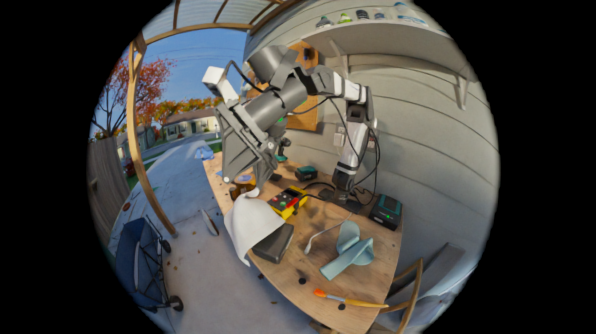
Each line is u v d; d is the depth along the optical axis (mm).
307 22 399
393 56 236
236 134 155
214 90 120
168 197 1525
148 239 379
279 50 123
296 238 323
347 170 384
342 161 399
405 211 426
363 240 268
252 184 534
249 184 520
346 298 137
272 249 229
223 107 119
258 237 237
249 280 718
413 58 163
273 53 115
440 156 243
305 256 266
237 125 137
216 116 121
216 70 93
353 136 358
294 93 164
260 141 177
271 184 610
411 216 398
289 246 296
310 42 340
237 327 249
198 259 759
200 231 1107
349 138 343
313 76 156
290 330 300
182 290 351
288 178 676
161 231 836
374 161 516
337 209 442
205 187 2045
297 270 227
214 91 129
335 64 468
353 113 349
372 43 226
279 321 379
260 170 336
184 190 1842
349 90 244
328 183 633
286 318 411
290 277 208
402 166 410
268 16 497
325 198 495
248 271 804
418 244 344
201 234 1071
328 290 170
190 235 1000
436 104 188
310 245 295
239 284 657
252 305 491
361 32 184
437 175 267
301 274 216
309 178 656
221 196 486
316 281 196
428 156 296
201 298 385
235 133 154
